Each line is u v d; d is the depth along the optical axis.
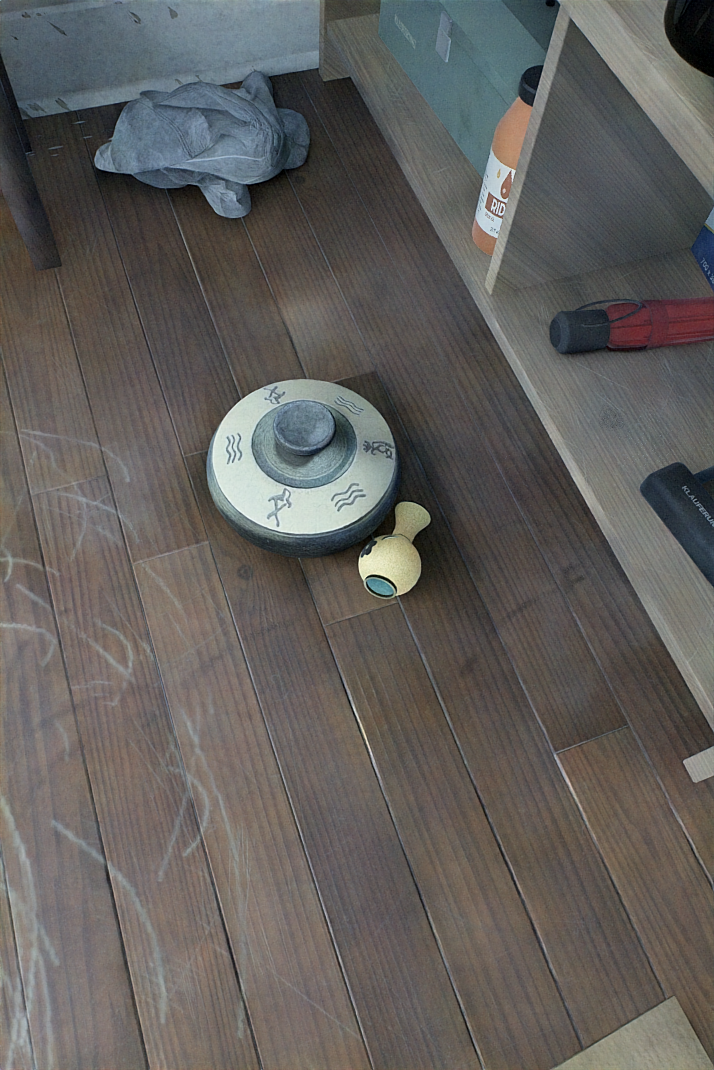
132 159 1.036
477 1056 0.655
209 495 0.878
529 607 0.839
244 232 1.064
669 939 0.702
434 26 0.984
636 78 0.541
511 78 0.887
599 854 0.737
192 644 0.800
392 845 0.724
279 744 0.760
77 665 0.784
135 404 0.928
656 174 0.835
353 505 0.782
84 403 0.925
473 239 0.948
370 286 1.032
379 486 0.797
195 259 1.037
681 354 0.891
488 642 0.819
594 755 0.772
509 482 0.908
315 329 0.994
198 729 0.762
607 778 0.763
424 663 0.812
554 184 0.795
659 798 0.757
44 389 0.931
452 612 0.831
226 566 0.841
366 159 1.143
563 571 0.860
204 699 0.775
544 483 0.910
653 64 0.524
